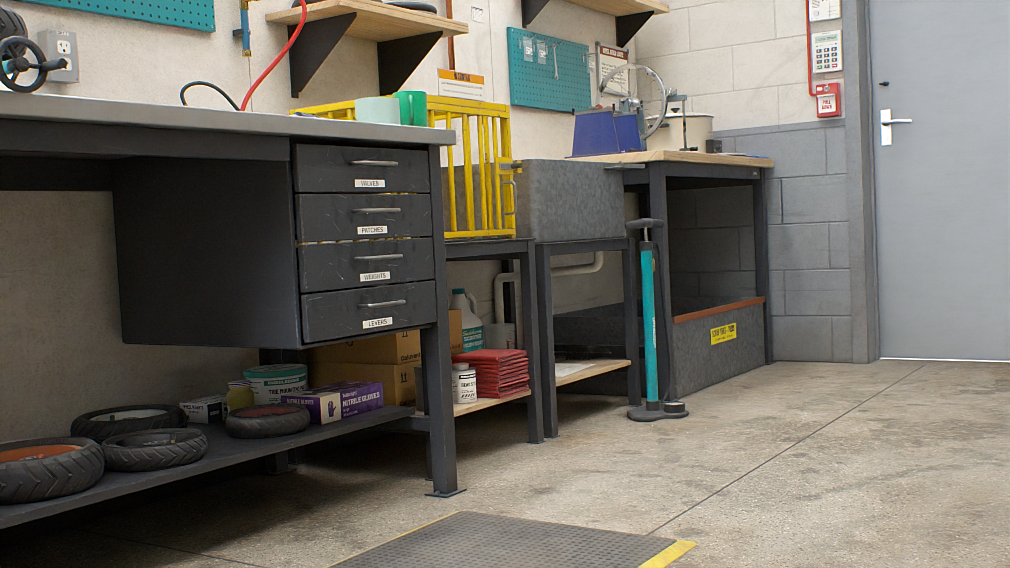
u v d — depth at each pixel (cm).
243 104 270.1
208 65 280.8
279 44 302.5
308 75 303.4
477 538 215.2
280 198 216.7
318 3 286.2
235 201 224.4
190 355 274.5
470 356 301.1
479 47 386.5
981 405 337.7
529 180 318.1
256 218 221.1
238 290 225.8
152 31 265.9
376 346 289.1
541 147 421.9
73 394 246.0
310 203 218.0
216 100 282.9
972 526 210.4
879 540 204.4
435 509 243.8
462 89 290.4
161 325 241.2
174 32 271.6
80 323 247.8
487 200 314.9
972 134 426.7
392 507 247.5
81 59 248.9
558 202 327.6
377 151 235.9
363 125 227.3
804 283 455.8
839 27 439.9
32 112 162.9
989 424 307.7
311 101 313.1
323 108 288.4
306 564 207.3
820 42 442.1
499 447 309.8
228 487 276.1
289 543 222.3
